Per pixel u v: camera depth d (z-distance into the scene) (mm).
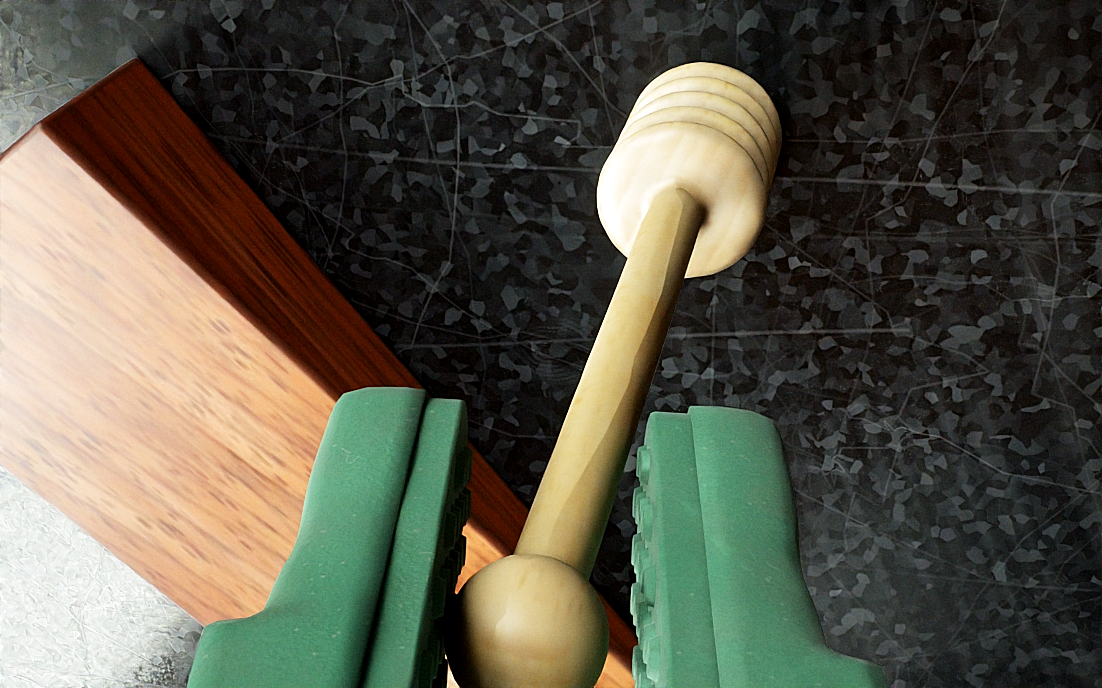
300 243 222
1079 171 191
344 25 204
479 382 227
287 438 216
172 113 212
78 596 268
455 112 206
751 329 212
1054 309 201
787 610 100
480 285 219
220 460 220
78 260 201
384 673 93
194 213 205
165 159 206
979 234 198
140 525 231
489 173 210
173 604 264
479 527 223
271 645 93
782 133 197
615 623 239
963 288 202
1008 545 220
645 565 113
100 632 271
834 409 216
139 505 228
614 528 235
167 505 227
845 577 229
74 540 262
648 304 150
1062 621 224
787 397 216
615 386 136
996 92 189
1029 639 227
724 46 194
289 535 228
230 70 211
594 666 108
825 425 217
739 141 178
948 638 230
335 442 118
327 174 216
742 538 108
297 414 213
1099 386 205
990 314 203
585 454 126
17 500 260
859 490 221
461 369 227
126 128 202
